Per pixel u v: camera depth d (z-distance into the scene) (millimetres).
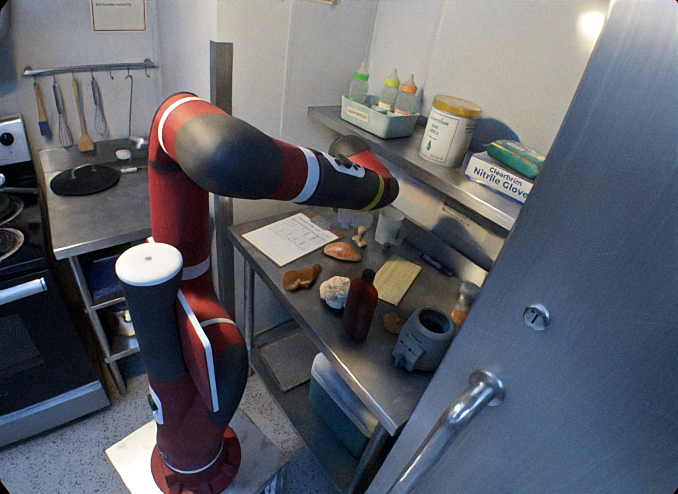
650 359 214
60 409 1309
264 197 497
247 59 1040
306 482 1416
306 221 1376
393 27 1191
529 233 264
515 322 293
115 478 1278
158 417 601
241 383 627
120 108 1442
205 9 962
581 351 253
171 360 512
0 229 1018
